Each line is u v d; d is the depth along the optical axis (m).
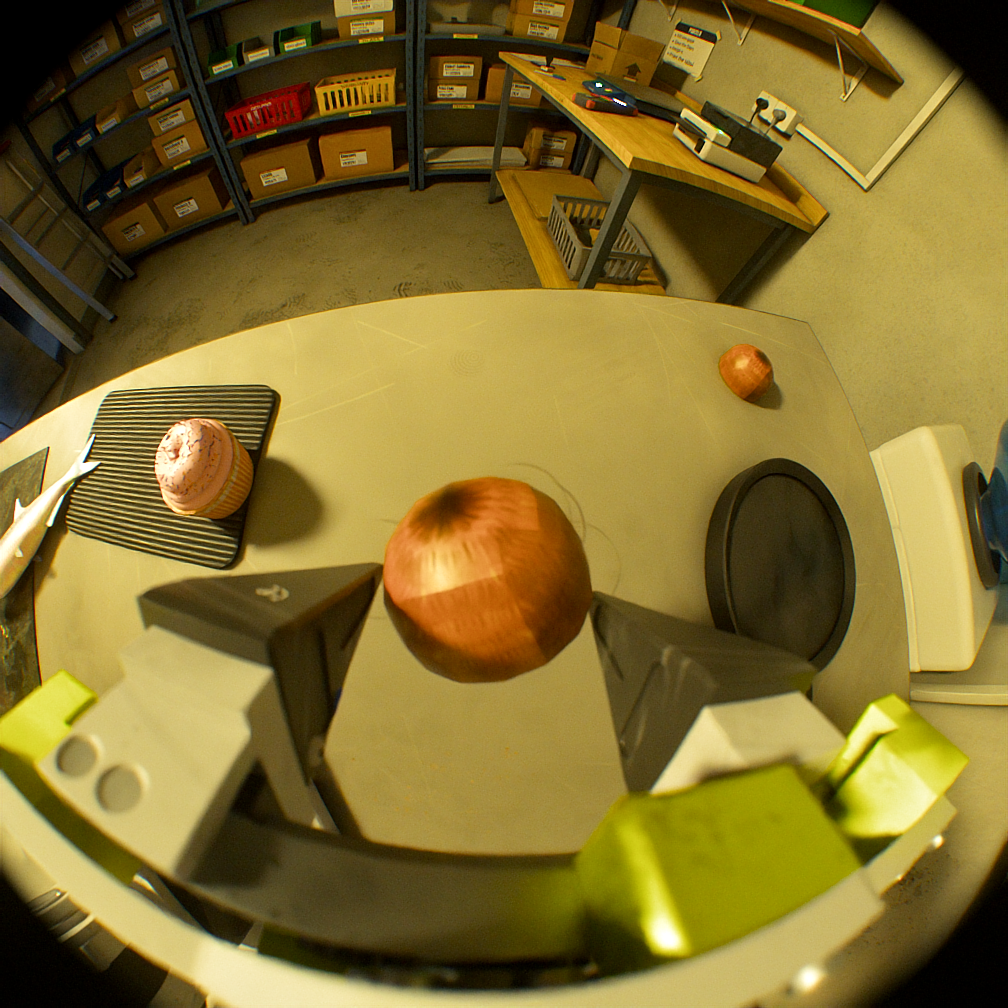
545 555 0.072
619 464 0.239
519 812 0.170
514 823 0.167
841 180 0.422
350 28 0.583
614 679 0.072
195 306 1.211
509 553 0.070
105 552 0.167
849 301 0.568
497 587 0.068
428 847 0.156
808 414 0.291
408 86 0.942
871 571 0.255
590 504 0.228
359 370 0.232
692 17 0.413
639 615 0.076
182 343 1.152
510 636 0.069
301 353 0.230
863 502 0.276
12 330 0.544
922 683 0.233
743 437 0.264
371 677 0.183
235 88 0.739
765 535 0.225
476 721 0.184
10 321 0.517
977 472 0.217
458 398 0.236
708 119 0.485
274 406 0.216
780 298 0.785
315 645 0.051
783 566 0.220
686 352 0.280
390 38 0.670
